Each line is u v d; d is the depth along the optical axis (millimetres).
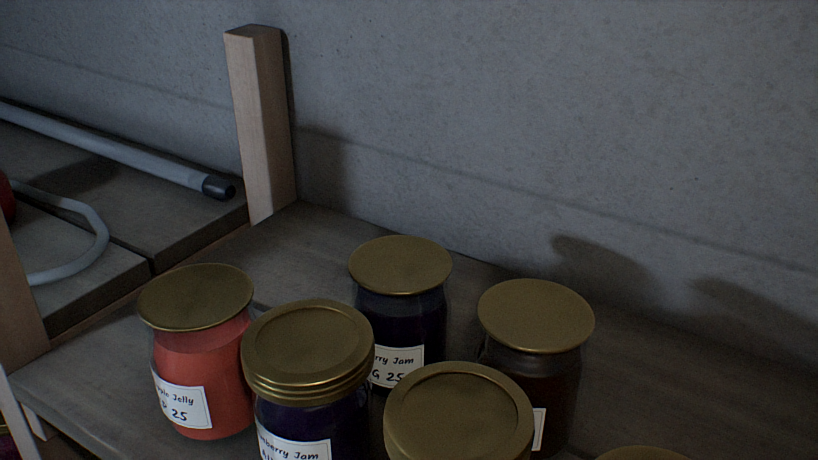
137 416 458
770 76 426
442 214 625
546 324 390
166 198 719
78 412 461
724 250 493
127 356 509
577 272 572
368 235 657
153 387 481
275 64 636
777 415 460
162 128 806
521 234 586
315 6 599
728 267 497
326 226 671
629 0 452
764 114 438
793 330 491
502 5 503
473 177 587
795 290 477
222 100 724
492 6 507
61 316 562
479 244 617
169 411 425
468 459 304
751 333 510
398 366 443
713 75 444
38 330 504
